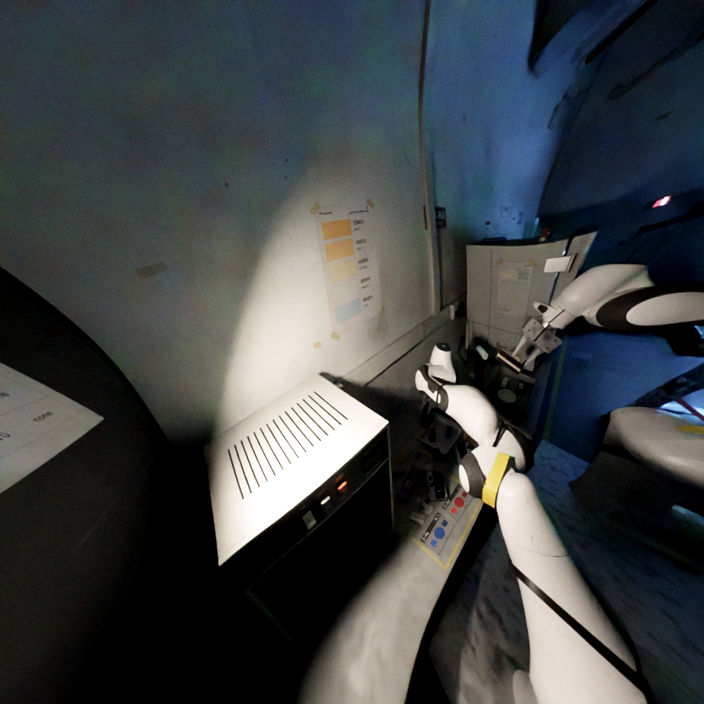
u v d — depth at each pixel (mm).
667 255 2860
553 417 1855
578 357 2522
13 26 354
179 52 422
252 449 531
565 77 2229
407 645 484
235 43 466
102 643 259
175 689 317
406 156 914
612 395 1968
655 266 2912
